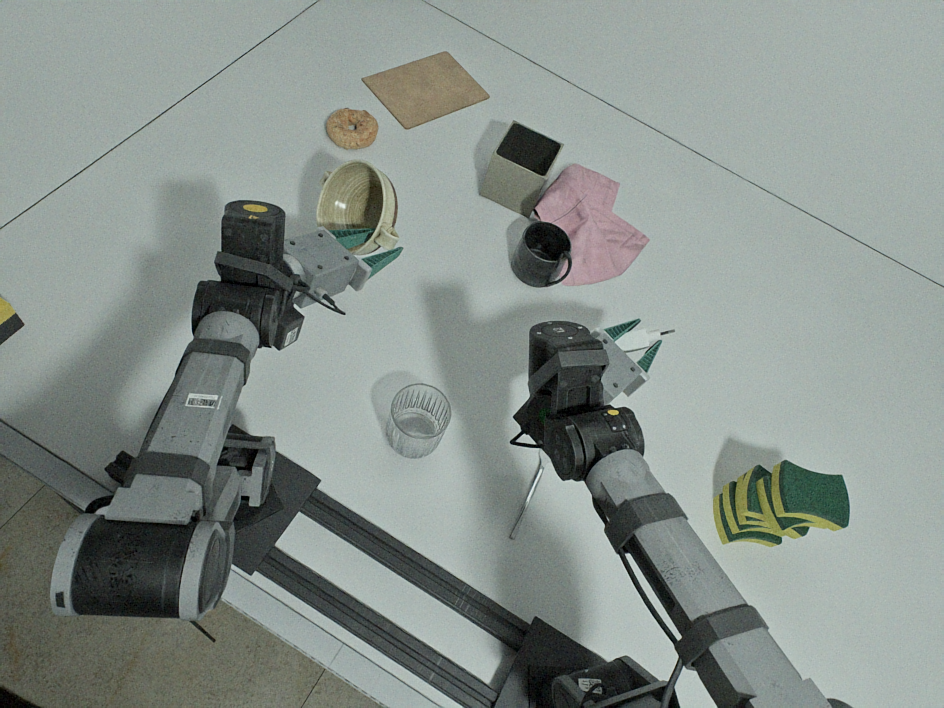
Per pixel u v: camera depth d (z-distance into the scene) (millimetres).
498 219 1166
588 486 564
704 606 455
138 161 1062
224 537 473
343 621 768
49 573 1489
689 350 1112
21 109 882
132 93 1038
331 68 1263
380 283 1046
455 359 1007
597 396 623
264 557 779
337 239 832
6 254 936
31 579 1476
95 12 903
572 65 1365
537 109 1332
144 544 402
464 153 1228
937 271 1309
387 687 775
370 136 1164
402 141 1209
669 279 1182
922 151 1164
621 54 1298
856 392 1144
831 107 1183
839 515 825
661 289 1166
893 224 1283
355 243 884
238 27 1177
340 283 800
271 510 806
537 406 657
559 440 588
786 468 844
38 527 1529
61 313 911
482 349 1026
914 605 969
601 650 843
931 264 1305
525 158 1193
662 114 1347
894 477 1073
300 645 777
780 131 1257
